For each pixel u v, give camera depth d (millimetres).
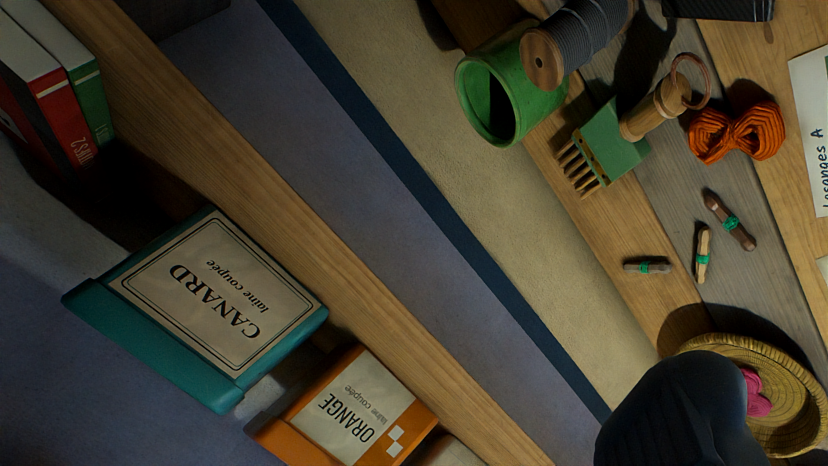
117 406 450
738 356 751
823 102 437
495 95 571
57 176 400
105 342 441
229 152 302
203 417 490
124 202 441
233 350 367
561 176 675
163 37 441
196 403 486
